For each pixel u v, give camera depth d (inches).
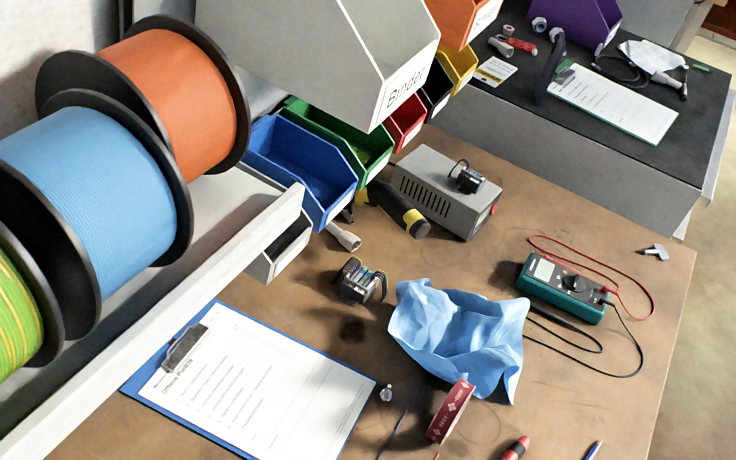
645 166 63.19
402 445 41.51
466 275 53.40
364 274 49.56
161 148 20.18
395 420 42.68
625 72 76.26
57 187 18.23
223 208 27.04
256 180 28.67
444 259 54.20
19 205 17.88
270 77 30.55
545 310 51.74
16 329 17.05
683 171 63.50
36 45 25.55
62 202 18.15
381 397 43.47
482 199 55.19
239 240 24.73
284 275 49.52
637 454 44.54
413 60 30.24
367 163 45.95
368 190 51.93
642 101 71.62
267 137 42.92
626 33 84.32
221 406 40.71
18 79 25.55
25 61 25.44
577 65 74.65
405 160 56.88
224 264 24.14
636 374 49.55
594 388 47.81
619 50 80.23
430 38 32.30
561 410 45.85
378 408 43.05
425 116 50.82
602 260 58.11
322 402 42.33
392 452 41.04
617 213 66.93
